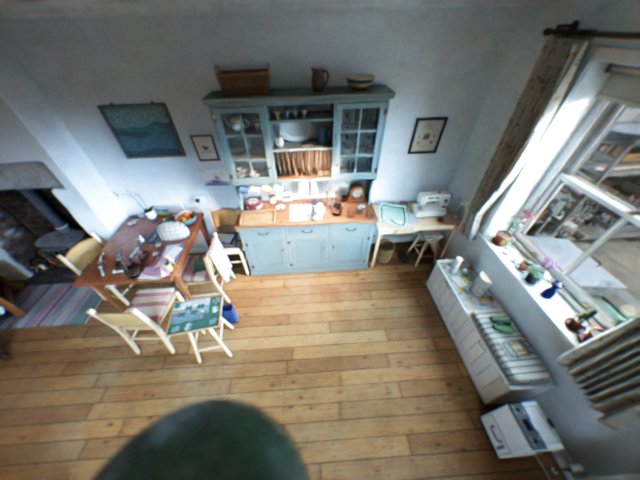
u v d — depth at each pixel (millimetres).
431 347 2464
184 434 319
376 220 2645
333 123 2142
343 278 3141
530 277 1976
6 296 2773
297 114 2234
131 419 2065
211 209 3048
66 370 2369
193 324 2038
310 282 3104
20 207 2994
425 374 2279
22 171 2253
